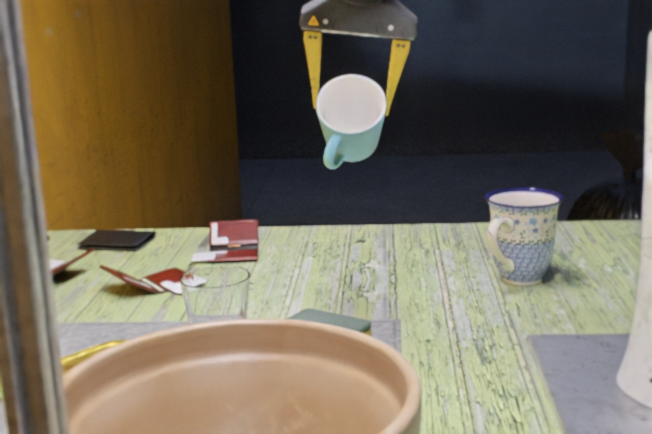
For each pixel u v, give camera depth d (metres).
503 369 1.004
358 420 0.757
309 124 6.632
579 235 1.489
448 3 6.352
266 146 6.694
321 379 0.798
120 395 0.765
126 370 0.777
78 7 2.373
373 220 4.953
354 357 0.783
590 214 3.101
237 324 0.820
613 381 0.934
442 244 1.468
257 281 1.325
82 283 1.346
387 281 1.303
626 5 6.282
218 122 4.350
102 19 2.575
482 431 0.871
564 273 1.308
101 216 2.530
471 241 1.479
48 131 2.143
